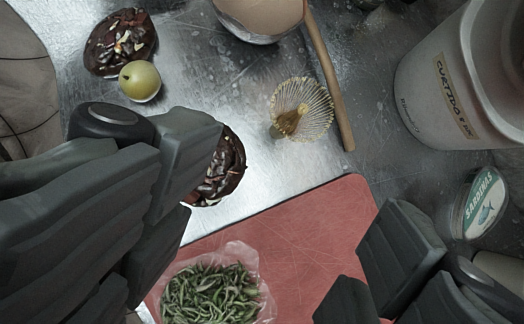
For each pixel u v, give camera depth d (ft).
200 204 0.976
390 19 1.262
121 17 0.947
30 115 3.537
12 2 0.984
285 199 1.115
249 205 1.090
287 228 1.065
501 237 1.318
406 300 0.174
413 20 1.295
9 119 3.494
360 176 1.128
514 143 0.740
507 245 1.319
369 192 1.130
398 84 1.182
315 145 1.151
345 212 1.108
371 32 1.233
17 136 3.490
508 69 0.585
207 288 0.923
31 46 3.614
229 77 1.111
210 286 0.932
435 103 0.962
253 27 0.907
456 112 0.862
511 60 0.580
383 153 1.199
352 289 0.251
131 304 0.203
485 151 1.333
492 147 0.831
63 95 0.991
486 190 1.192
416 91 1.053
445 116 0.943
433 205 1.227
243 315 0.894
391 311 0.177
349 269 1.095
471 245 1.274
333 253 1.088
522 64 0.526
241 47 1.127
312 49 1.177
